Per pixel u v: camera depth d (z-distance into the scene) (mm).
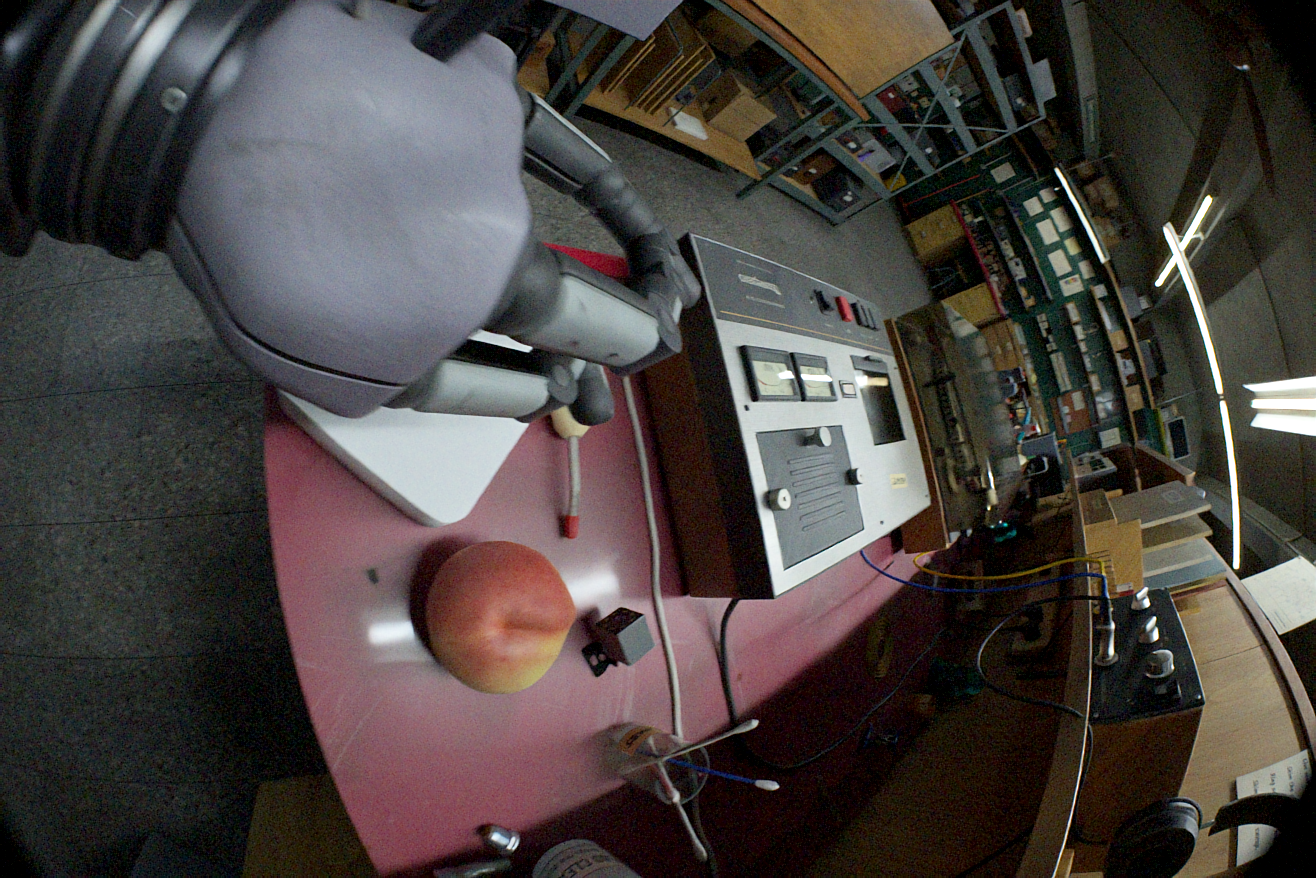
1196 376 2326
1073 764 137
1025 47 1190
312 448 223
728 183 2287
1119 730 150
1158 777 105
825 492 352
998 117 3837
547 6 530
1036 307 4094
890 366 521
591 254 389
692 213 1981
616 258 406
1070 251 3597
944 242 4444
